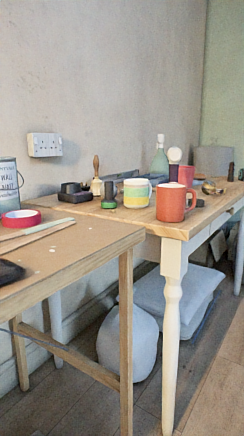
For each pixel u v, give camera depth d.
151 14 1.631
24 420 0.973
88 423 0.960
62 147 1.182
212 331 1.422
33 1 0.980
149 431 0.932
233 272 2.017
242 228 1.639
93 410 1.007
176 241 0.725
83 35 1.200
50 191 1.158
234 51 2.290
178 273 0.741
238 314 1.561
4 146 0.958
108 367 1.151
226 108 2.412
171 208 0.702
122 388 0.753
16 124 0.986
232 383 1.114
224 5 2.264
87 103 1.275
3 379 1.059
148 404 1.028
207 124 2.530
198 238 0.900
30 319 1.156
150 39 1.657
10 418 0.980
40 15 1.010
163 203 0.707
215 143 2.524
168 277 0.765
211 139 2.537
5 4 0.897
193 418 0.974
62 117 1.160
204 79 2.466
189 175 1.222
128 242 0.600
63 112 1.161
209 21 2.350
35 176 1.084
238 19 2.228
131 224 0.670
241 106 2.343
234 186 1.297
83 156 1.299
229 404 1.025
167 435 0.905
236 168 2.465
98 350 1.157
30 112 1.028
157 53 1.747
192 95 2.317
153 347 1.152
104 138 1.412
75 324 1.381
